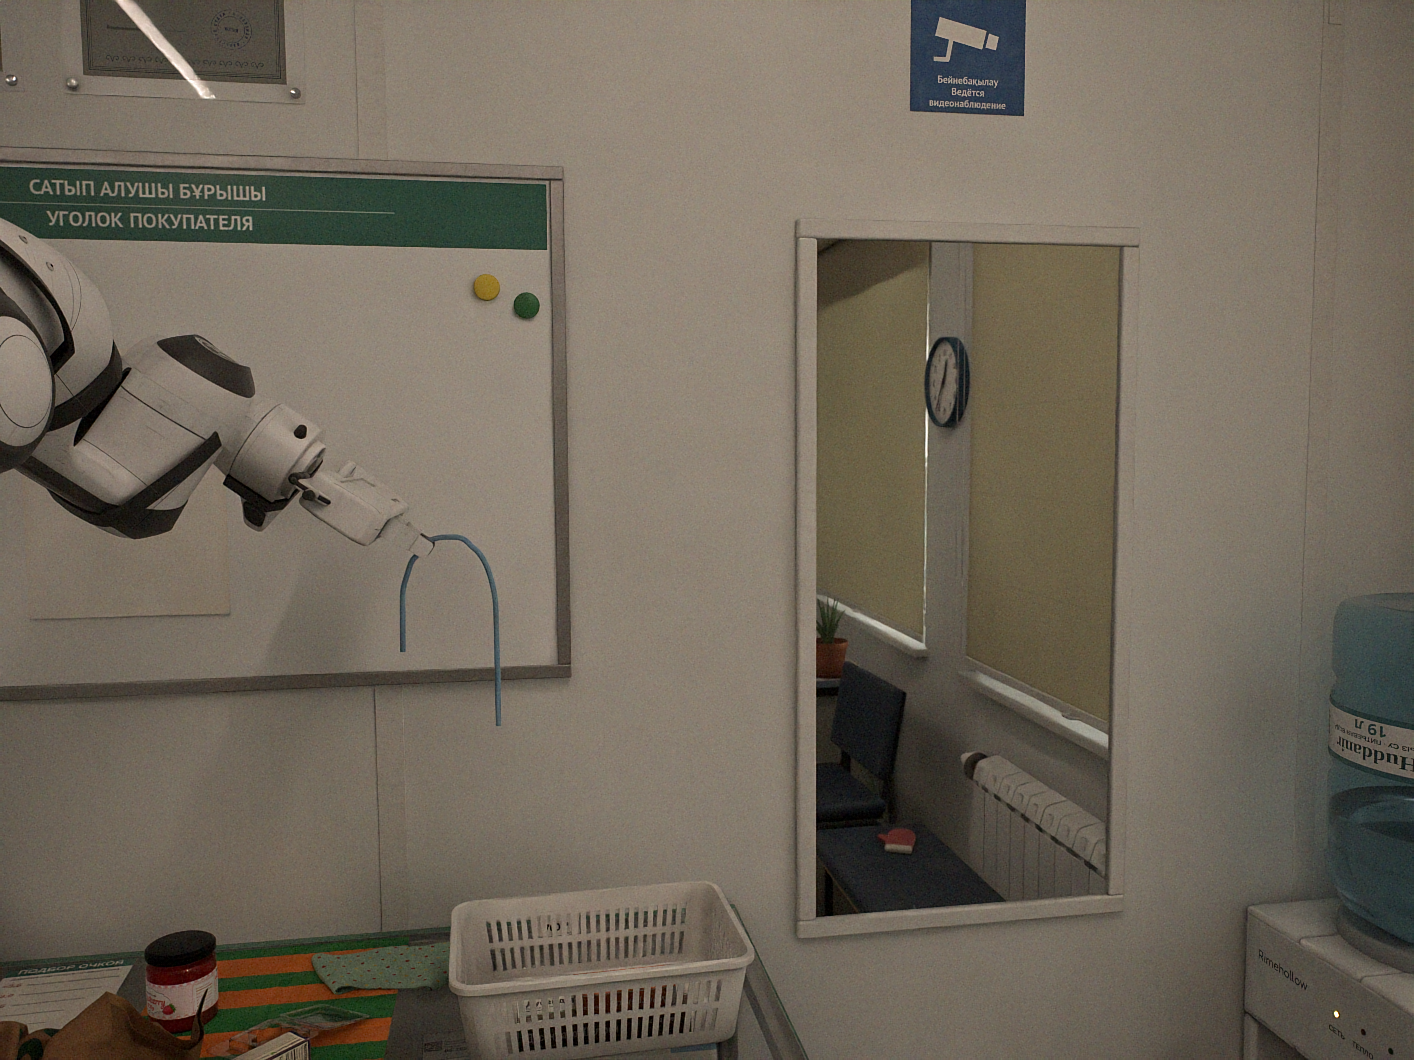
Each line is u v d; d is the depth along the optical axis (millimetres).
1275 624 1512
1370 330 1503
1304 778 1536
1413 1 1477
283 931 1315
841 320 1366
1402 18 1476
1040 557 1436
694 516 1362
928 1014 1467
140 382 931
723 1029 1076
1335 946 1387
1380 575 1535
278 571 1273
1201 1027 1540
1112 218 1427
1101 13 1403
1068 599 1447
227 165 1226
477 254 1284
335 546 1281
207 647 1266
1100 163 1418
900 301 1377
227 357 983
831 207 1363
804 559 1374
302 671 1286
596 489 1339
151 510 941
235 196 1234
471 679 1315
